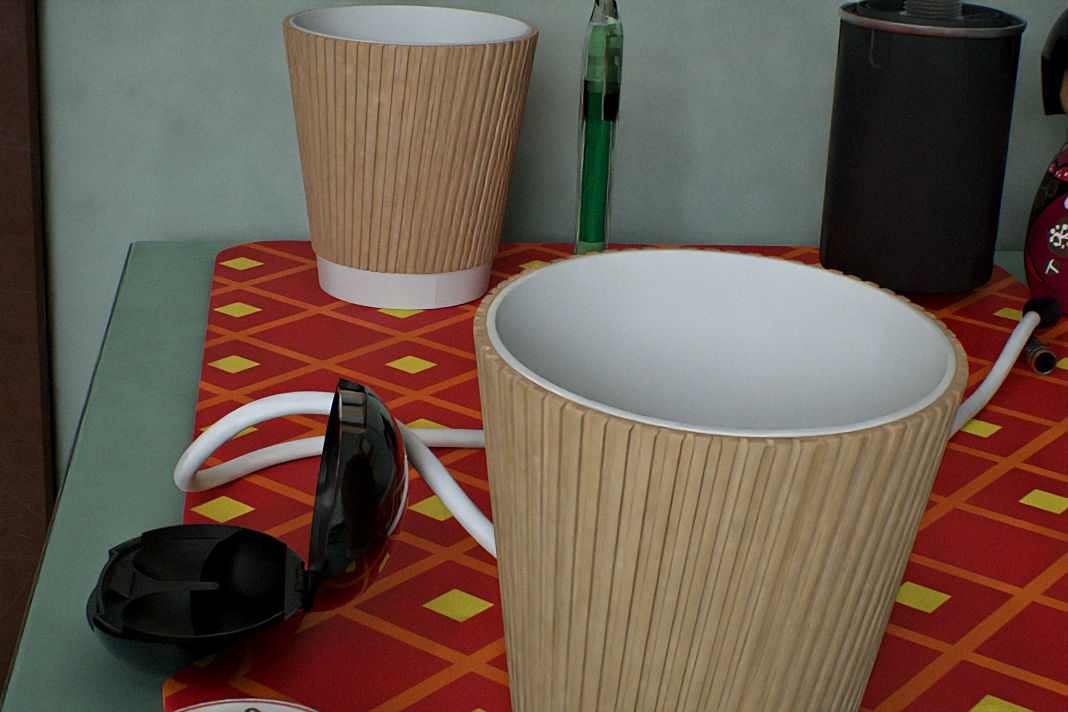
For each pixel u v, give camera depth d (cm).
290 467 58.6
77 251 89.8
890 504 36.0
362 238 73.4
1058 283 77.6
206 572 48.8
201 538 49.1
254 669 45.3
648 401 43.8
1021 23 76.6
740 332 43.3
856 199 77.1
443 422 63.0
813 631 36.7
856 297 41.7
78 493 56.7
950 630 50.0
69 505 55.8
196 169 89.3
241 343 69.8
